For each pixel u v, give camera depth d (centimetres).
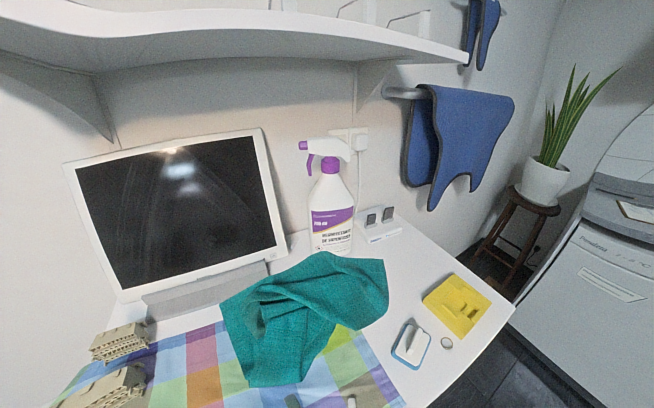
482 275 135.4
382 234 47.7
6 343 29.7
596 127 75.8
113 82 22.9
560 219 101.7
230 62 30.4
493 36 57.5
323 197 36.1
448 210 95.4
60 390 38.7
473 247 152.9
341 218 38.6
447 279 36.5
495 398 67.7
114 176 25.9
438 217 93.1
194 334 27.6
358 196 57.5
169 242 31.2
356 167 54.0
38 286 27.6
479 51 46.2
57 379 37.1
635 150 67.0
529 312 81.8
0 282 25.5
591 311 57.7
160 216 30.1
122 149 27.4
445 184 62.6
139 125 27.5
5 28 9.9
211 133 33.9
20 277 26.1
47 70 15.8
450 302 32.2
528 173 92.9
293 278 38.9
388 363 25.6
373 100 47.1
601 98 71.9
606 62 68.6
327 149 33.1
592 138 78.4
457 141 54.5
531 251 122.1
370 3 21.9
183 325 28.7
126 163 26.6
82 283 31.0
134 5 20.1
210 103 31.7
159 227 30.2
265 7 28.7
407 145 51.7
